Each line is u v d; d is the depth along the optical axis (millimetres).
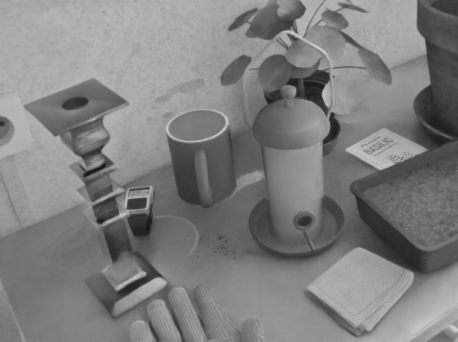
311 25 918
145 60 785
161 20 774
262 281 647
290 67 725
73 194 811
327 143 813
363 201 670
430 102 911
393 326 581
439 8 808
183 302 607
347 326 582
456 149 751
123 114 801
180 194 776
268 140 609
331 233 695
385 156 813
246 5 837
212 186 750
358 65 1014
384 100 942
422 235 631
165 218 753
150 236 727
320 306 610
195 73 838
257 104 925
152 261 690
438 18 727
